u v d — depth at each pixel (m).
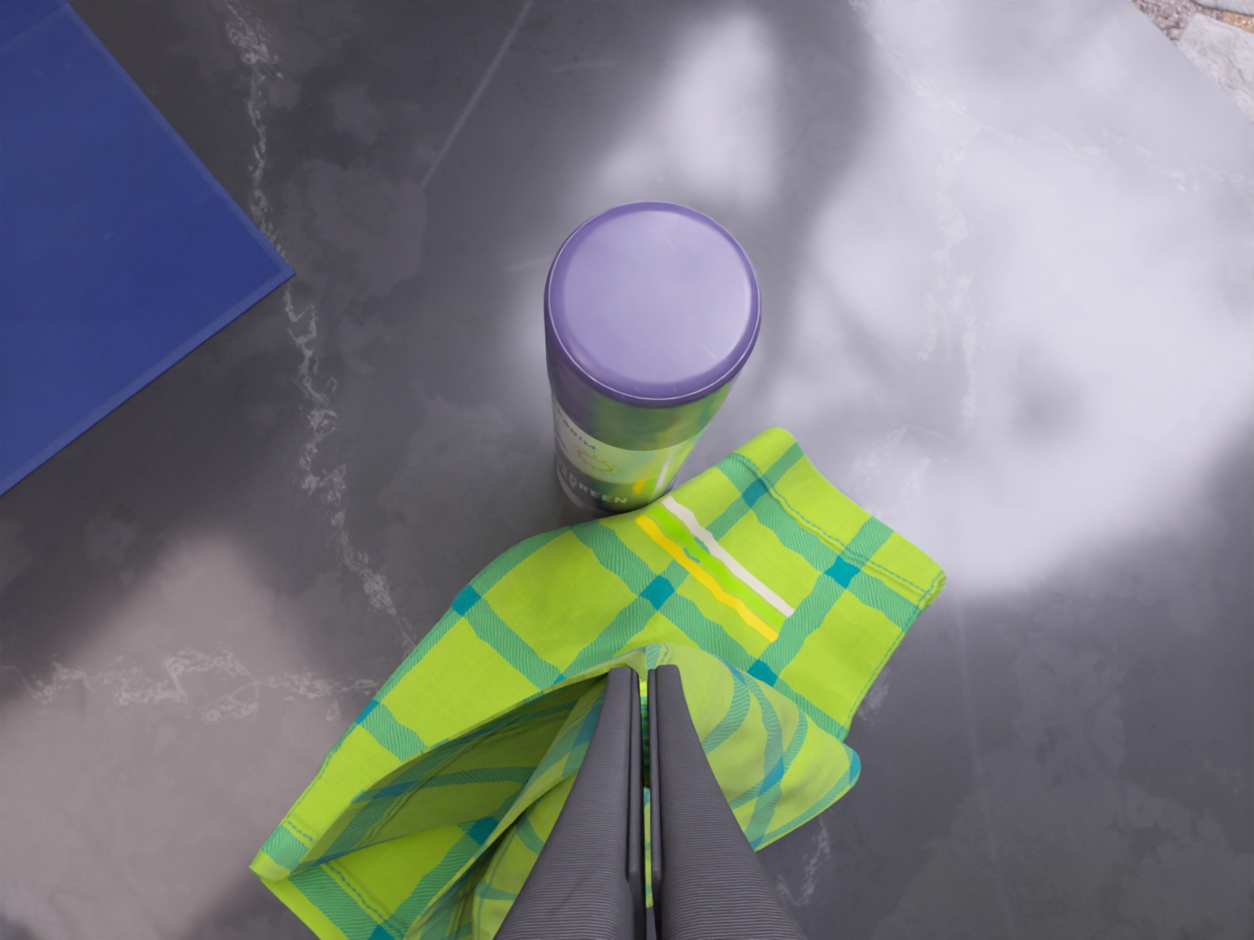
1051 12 0.426
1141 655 0.366
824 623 0.350
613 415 0.207
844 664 0.347
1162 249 0.404
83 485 0.352
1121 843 0.350
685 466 0.369
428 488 0.360
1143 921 0.344
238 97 0.390
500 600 0.345
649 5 0.412
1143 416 0.387
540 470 0.365
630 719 0.125
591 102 0.400
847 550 0.361
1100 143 0.413
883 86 0.412
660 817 0.108
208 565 0.349
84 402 0.357
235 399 0.363
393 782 0.258
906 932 0.338
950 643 0.361
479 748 0.259
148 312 0.367
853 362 0.383
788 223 0.394
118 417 0.358
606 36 0.407
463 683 0.343
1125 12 0.429
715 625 0.346
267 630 0.345
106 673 0.338
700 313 0.196
